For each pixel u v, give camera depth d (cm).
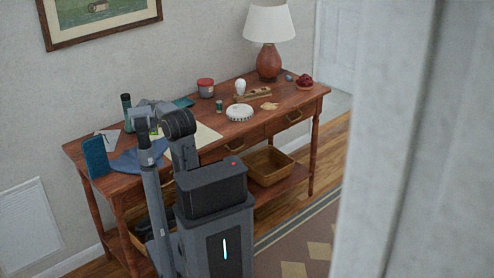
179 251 171.8
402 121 32.4
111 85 209.1
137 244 215.4
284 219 269.9
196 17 227.1
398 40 30.1
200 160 203.4
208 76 249.3
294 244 251.0
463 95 28.8
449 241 28.9
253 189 264.6
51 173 204.6
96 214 221.5
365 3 32.8
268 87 241.8
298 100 234.1
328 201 282.9
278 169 280.7
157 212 137.4
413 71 30.1
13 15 164.2
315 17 290.5
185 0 218.2
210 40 239.7
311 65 309.8
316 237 255.3
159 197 135.3
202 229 130.7
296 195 289.4
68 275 231.3
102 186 173.5
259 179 263.6
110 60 203.3
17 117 182.2
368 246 40.6
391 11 30.8
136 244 218.1
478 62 22.9
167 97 235.5
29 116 186.0
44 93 186.9
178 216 130.8
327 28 402.3
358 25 375.8
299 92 242.3
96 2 185.3
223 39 245.7
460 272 28.9
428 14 27.5
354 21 376.8
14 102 178.7
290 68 295.5
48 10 172.1
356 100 37.3
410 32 29.1
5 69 170.6
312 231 259.7
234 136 206.8
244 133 211.0
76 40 185.4
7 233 199.0
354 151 39.1
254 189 264.5
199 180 126.3
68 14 178.8
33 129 189.7
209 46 241.0
